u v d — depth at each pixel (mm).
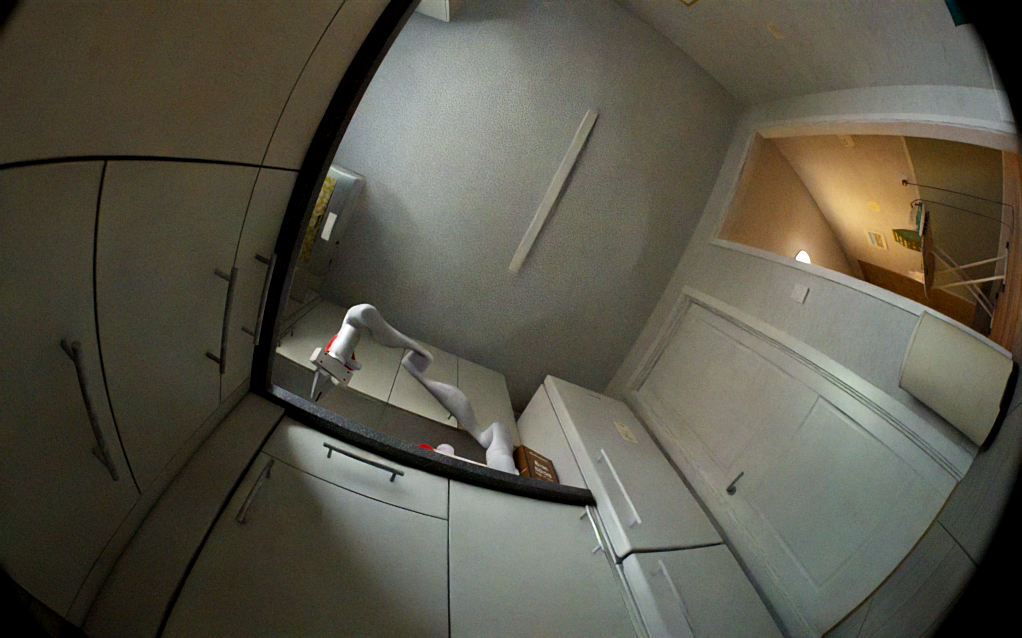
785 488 848
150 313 256
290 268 604
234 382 564
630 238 2074
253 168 379
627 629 449
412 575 471
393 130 1753
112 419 194
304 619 288
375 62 493
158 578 175
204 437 460
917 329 351
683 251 2133
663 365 2005
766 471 987
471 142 1818
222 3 148
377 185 1848
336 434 721
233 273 387
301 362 1254
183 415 373
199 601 202
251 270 505
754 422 1178
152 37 102
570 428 1213
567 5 1543
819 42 707
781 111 1381
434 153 1821
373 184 1844
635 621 475
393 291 2057
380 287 2042
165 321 292
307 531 452
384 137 1761
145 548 198
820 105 1034
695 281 1928
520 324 2196
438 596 446
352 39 424
